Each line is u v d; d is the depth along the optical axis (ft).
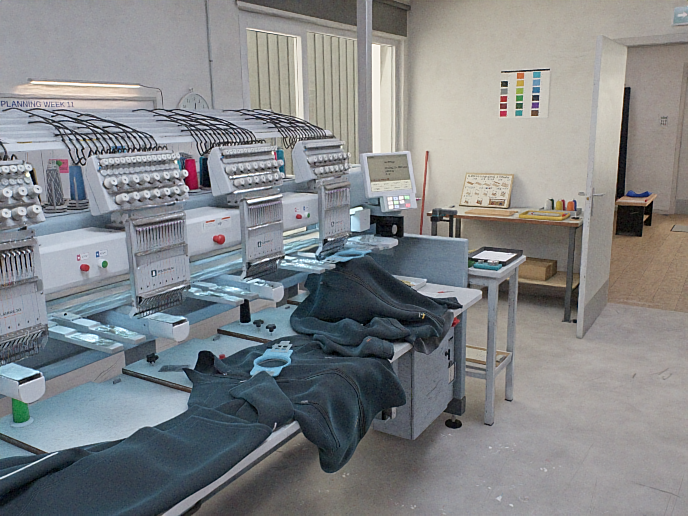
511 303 11.531
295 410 5.579
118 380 6.613
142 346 7.338
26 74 9.339
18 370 4.810
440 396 10.181
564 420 11.162
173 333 5.850
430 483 9.319
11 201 4.607
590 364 13.614
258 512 8.711
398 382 6.769
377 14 17.610
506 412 11.486
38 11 9.407
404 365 9.279
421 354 9.365
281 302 9.788
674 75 31.900
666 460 9.863
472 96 18.734
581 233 17.832
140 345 7.311
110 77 10.549
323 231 7.980
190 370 6.383
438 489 9.168
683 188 32.634
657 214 33.100
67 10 9.792
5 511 4.286
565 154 17.655
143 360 7.043
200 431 5.337
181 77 11.853
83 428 5.521
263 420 5.327
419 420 9.543
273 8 13.816
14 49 9.158
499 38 18.008
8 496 4.377
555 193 17.999
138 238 5.482
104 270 5.327
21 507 4.306
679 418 11.193
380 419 8.684
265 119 8.511
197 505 4.768
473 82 18.639
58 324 5.542
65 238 5.226
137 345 7.025
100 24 10.299
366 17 10.766
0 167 4.623
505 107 18.272
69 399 6.100
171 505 4.337
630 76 32.931
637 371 13.219
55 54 9.692
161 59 11.415
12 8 9.082
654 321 16.331
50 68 9.644
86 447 5.033
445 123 19.335
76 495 4.399
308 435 5.564
